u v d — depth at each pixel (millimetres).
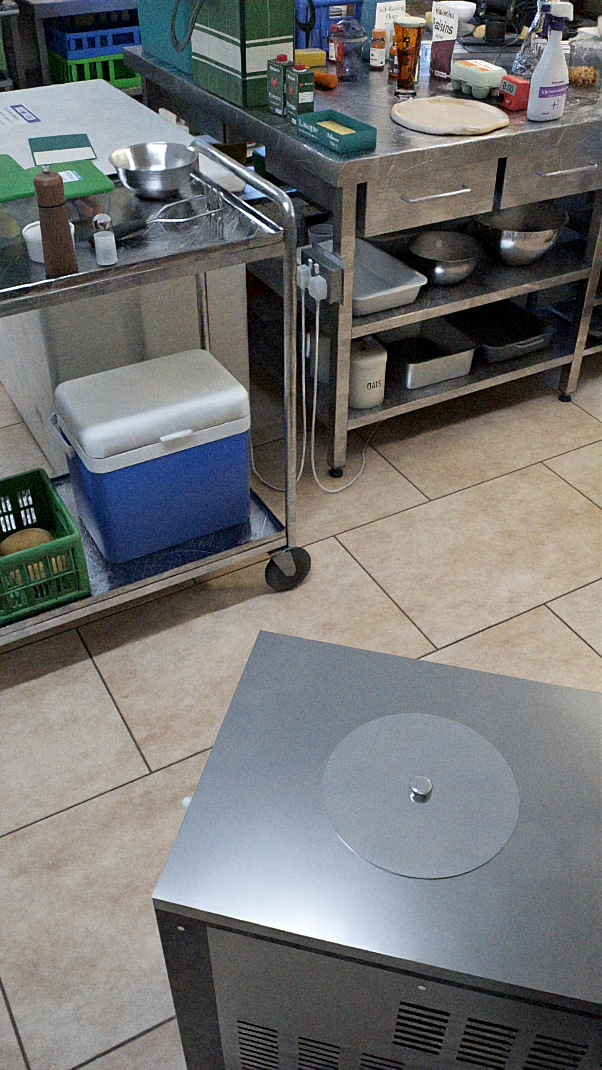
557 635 2171
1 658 2105
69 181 1745
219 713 1987
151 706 2000
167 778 1857
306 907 989
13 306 1510
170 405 1926
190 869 1023
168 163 1909
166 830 1765
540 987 922
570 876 1017
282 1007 1092
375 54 2681
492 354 2768
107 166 2162
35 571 1941
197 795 1099
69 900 1651
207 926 1008
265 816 1077
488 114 2317
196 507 2067
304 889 1006
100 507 1952
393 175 2118
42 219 1501
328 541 2431
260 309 3070
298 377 2728
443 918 980
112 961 1565
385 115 2325
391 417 2897
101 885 1675
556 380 3081
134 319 2238
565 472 2675
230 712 1196
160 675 2069
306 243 2795
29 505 2078
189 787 1841
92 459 1867
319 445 2775
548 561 2373
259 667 1257
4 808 1799
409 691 1225
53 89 2718
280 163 2458
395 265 2537
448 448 2766
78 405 1925
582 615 2221
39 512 2103
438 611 2231
